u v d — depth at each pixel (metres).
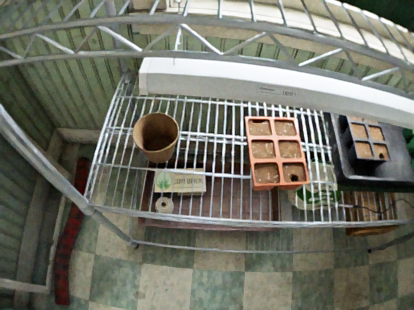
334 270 1.057
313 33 0.146
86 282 0.986
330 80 0.456
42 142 1.098
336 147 0.598
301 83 0.444
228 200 1.048
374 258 1.078
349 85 0.455
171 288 1.010
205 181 1.083
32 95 0.962
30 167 0.913
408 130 0.653
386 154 0.582
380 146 0.593
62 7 0.600
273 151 0.576
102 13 0.637
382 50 0.628
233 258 1.087
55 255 1.028
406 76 0.701
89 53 0.171
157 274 1.036
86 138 1.272
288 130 0.606
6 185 0.764
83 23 0.145
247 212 1.027
